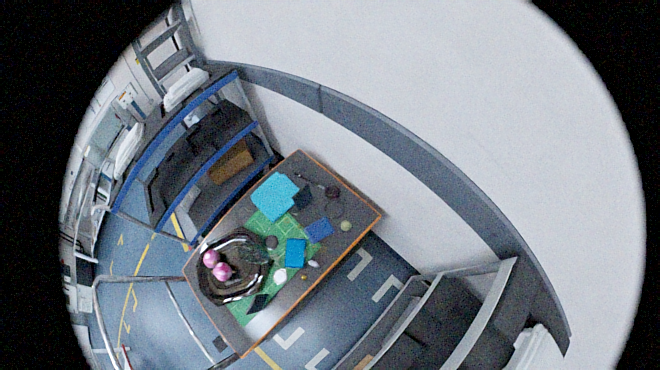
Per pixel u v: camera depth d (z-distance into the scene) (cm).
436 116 28.9
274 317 59.2
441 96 24.4
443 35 13.4
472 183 33.4
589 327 15.1
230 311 58.3
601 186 7.4
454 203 41.6
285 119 73.3
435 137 33.4
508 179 26.4
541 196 21.6
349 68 31.1
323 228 67.6
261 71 45.9
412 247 86.8
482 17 6.1
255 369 93.0
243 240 64.9
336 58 29.9
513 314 25.1
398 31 17.0
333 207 70.2
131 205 116.9
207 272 60.6
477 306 58.0
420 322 58.9
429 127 32.4
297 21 21.8
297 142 86.0
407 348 53.8
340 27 20.9
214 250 59.3
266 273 62.8
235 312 58.1
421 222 64.4
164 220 64.3
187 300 100.6
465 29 10.1
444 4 7.5
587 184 10.5
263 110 80.0
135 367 60.8
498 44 8.8
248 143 114.9
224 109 80.3
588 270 15.4
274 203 68.9
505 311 25.3
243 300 59.6
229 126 75.6
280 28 25.3
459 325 58.6
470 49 12.9
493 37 8.3
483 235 40.7
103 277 15.9
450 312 60.0
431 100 26.6
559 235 21.5
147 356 74.6
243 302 59.4
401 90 29.0
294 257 62.8
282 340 100.6
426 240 71.4
